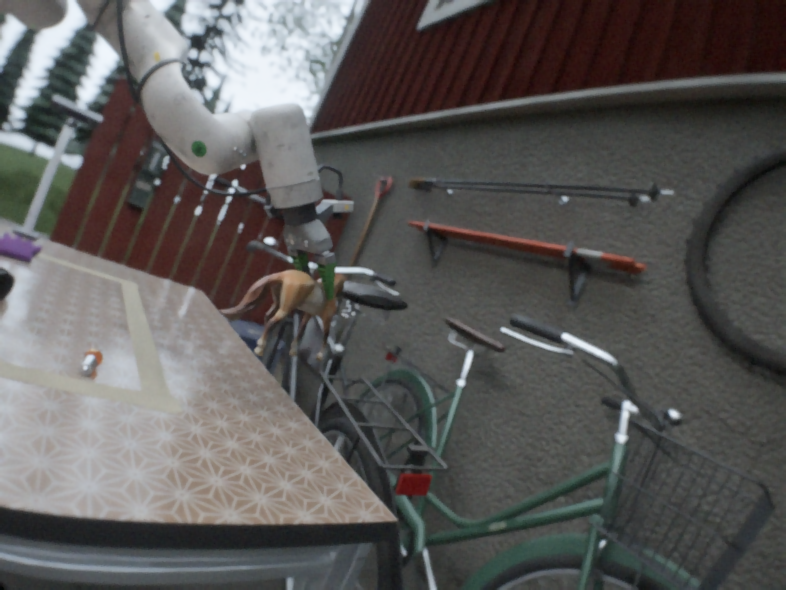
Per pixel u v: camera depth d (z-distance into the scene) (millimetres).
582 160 1691
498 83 2213
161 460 375
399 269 2387
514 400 1577
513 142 2027
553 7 2041
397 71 3170
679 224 1322
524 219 1821
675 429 1143
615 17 1744
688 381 1159
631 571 764
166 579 319
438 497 1686
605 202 1555
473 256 1978
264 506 377
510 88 2127
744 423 1017
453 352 1880
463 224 2103
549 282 1630
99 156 2035
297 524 373
